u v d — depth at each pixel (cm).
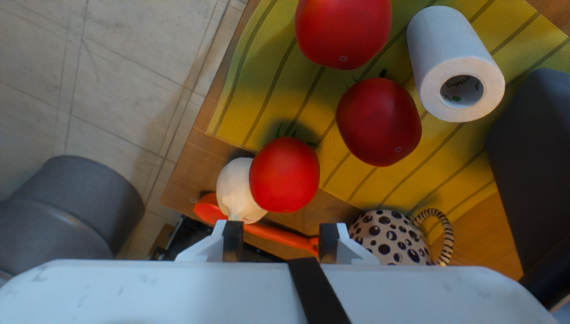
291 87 28.4
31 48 142.7
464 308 11.9
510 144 23.8
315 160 27.2
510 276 36.9
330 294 11.3
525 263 18.6
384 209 34.2
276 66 27.5
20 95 158.2
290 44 26.3
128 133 160.3
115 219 167.0
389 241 29.8
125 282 12.0
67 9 130.2
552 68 24.2
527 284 16.7
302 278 12.3
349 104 22.8
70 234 147.8
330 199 34.9
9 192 201.9
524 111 23.2
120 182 175.5
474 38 18.8
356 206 34.6
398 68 26.1
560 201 17.7
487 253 35.5
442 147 29.3
